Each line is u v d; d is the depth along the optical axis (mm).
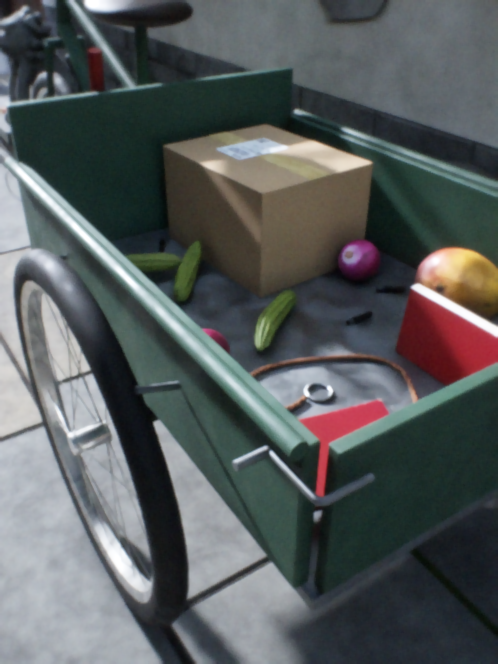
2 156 2895
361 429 559
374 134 1506
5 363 1651
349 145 1290
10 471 1331
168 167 1256
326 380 943
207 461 752
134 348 864
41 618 1054
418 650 1009
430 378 948
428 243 1186
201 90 1289
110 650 1008
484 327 857
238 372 628
